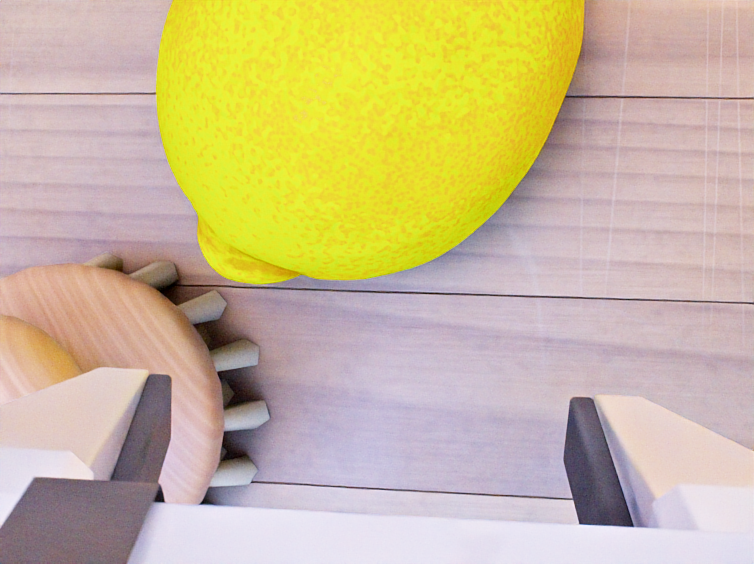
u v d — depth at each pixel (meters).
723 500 0.090
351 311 0.318
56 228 0.331
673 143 0.306
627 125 0.308
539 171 0.311
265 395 0.322
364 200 0.257
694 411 0.305
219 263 0.284
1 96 0.334
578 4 0.267
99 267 0.295
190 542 0.070
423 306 0.316
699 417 0.305
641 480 0.101
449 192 0.260
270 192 0.258
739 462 0.105
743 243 0.303
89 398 0.112
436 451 0.315
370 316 0.318
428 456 0.315
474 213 0.270
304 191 0.256
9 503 0.072
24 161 0.333
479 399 0.313
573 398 0.122
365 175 0.253
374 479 0.317
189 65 0.260
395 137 0.251
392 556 0.070
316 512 0.073
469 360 0.314
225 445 0.323
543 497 0.311
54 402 0.110
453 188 0.260
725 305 0.304
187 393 0.285
